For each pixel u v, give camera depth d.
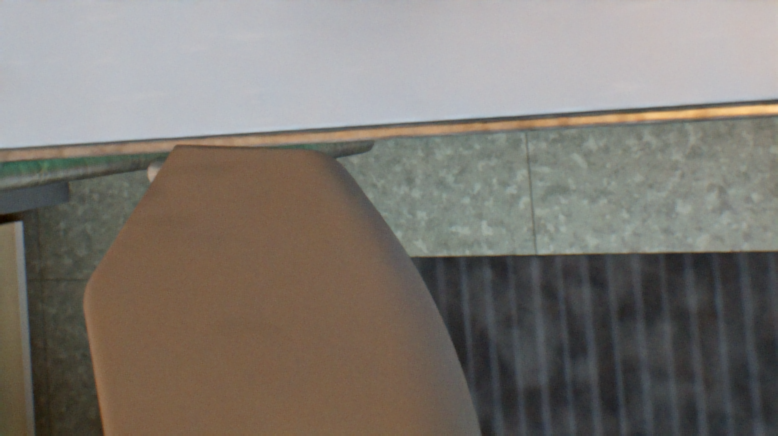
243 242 0.086
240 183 0.095
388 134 0.325
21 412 1.472
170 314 0.077
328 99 0.332
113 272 0.082
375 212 0.093
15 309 1.479
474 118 0.316
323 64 0.333
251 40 0.342
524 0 0.310
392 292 0.079
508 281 1.249
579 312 1.219
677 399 1.179
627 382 1.198
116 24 0.360
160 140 0.355
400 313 0.077
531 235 1.242
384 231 0.089
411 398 0.068
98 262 1.454
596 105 0.302
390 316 0.076
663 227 1.189
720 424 1.162
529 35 0.310
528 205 1.243
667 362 1.183
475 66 0.315
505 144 1.254
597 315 1.211
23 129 0.373
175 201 0.092
